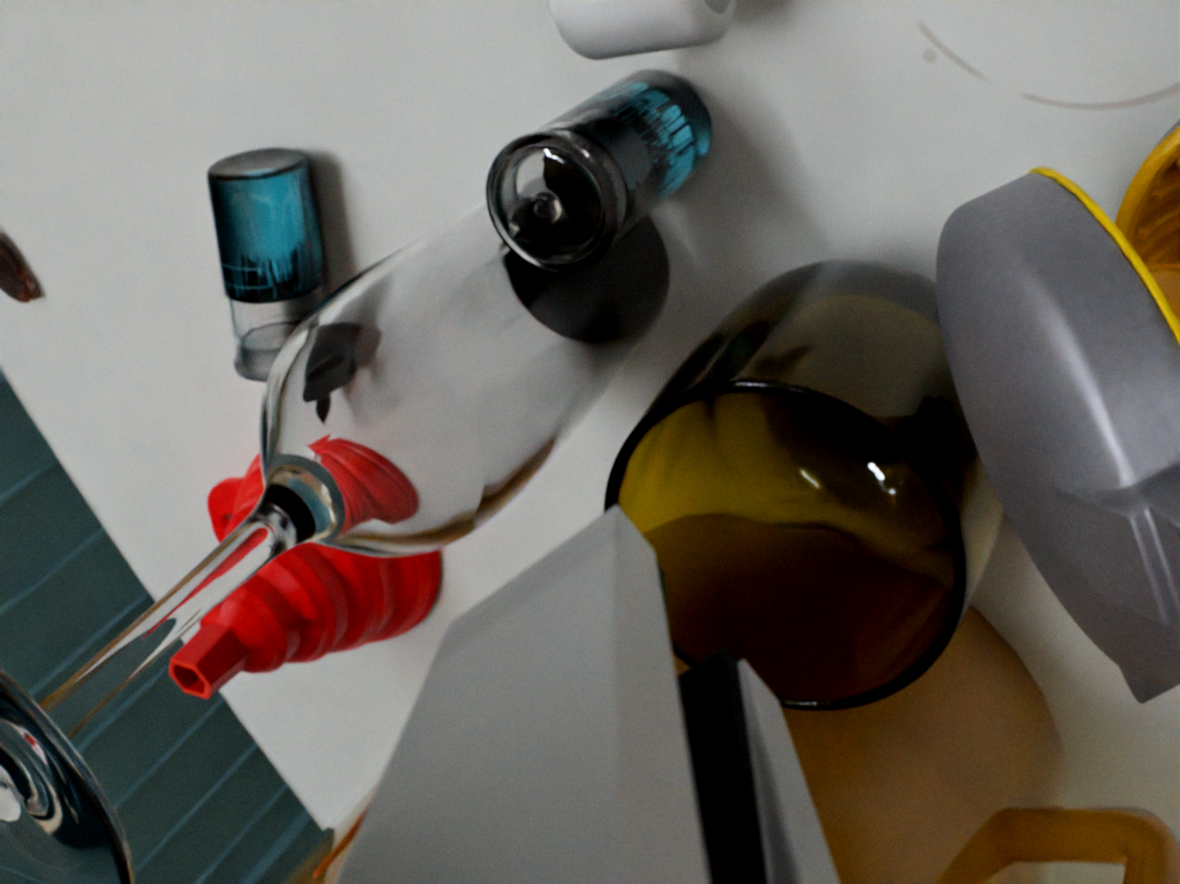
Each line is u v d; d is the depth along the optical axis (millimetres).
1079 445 190
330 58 374
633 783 63
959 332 221
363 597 422
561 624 84
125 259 442
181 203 420
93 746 1138
